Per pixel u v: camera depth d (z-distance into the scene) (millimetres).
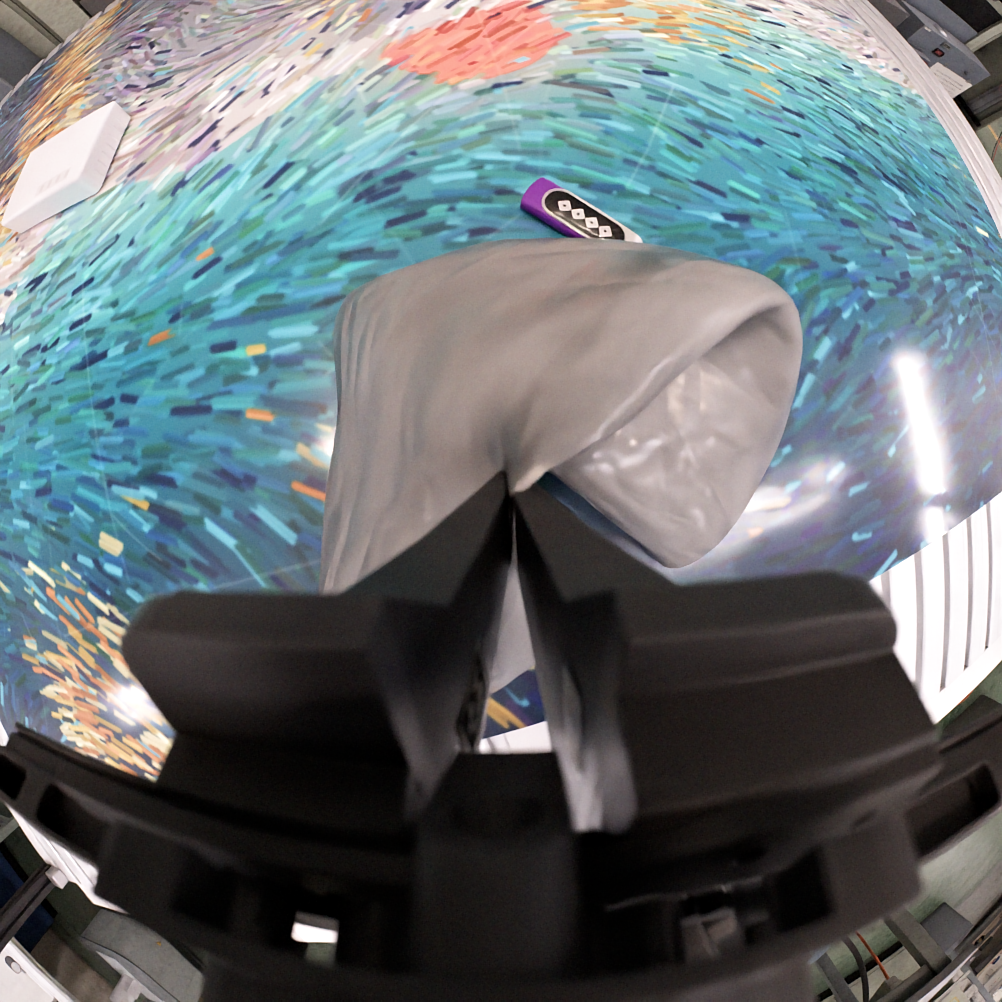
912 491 214
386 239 195
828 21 177
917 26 303
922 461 213
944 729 1053
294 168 189
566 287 123
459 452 122
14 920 119
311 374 200
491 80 187
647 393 107
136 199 184
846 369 207
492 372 114
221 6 165
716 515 183
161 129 179
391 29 180
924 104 186
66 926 1079
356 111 186
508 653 152
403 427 134
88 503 200
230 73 177
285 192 190
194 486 202
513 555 109
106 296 190
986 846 1228
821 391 207
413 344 131
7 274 180
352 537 160
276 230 192
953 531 219
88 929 804
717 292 113
